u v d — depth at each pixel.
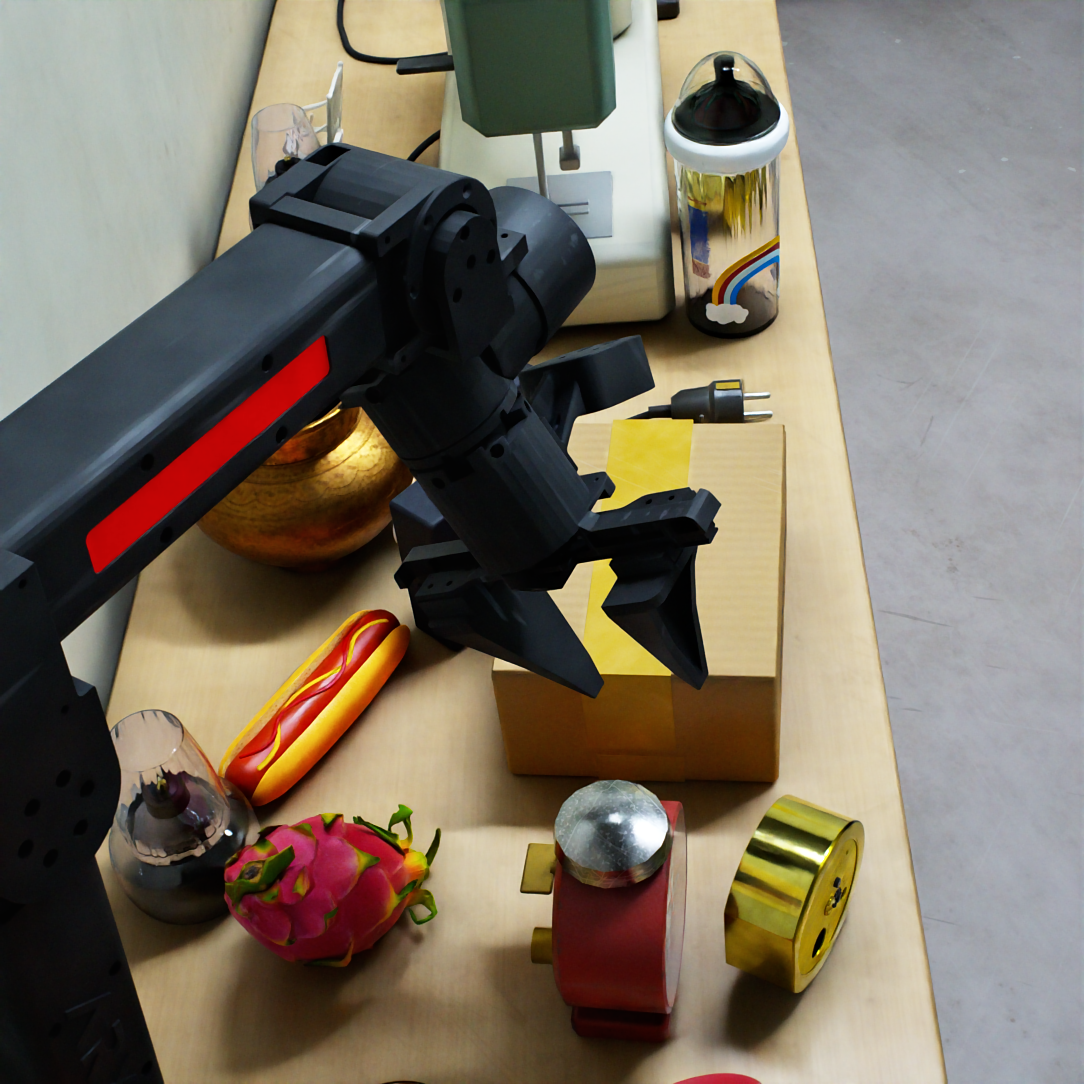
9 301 0.999
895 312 2.544
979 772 1.968
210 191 1.455
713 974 0.913
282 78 1.591
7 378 0.989
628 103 1.364
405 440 0.731
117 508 0.564
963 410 2.385
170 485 0.583
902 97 2.934
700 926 0.934
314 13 1.669
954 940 1.824
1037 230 2.646
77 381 0.587
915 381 2.435
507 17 1.107
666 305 1.266
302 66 1.602
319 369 0.634
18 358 1.008
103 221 1.175
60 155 1.099
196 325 0.608
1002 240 2.637
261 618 1.123
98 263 1.159
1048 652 2.078
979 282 2.573
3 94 1.010
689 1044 0.887
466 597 0.799
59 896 0.599
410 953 0.940
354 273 0.634
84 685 0.554
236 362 0.594
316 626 1.114
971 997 1.777
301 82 1.583
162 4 1.348
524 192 0.760
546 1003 0.911
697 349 1.267
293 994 0.930
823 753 1.005
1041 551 2.191
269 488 1.068
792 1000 0.898
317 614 1.121
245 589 1.143
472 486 0.737
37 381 1.035
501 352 0.732
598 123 1.169
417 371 0.711
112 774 0.575
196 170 1.416
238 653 1.104
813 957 0.893
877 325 2.528
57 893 0.597
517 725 0.982
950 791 1.954
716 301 1.249
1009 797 1.940
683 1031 0.892
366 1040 0.907
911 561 2.201
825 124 2.900
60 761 0.551
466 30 1.116
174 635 1.120
